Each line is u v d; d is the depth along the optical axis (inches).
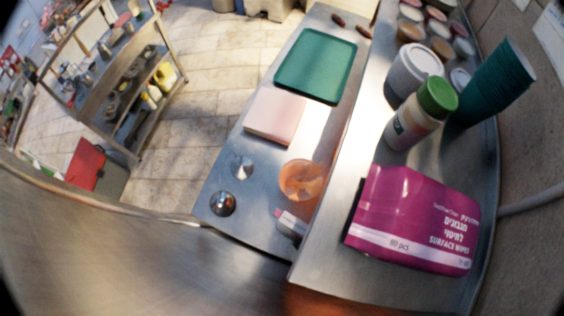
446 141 11.76
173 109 70.65
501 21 11.14
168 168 63.84
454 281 8.87
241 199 26.99
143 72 53.50
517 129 10.10
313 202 27.19
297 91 32.27
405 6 15.29
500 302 5.89
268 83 32.58
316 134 30.12
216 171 27.99
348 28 38.01
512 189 9.58
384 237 8.07
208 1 93.37
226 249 17.28
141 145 61.72
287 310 8.10
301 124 30.52
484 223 9.79
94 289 2.60
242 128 30.04
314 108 31.42
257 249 27.07
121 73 43.35
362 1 71.03
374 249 8.17
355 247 8.84
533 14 4.83
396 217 8.19
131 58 44.40
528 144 8.48
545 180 5.92
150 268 5.83
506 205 9.14
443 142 11.72
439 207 8.32
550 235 3.99
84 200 7.13
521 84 5.88
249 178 27.88
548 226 4.48
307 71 33.47
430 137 11.78
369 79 12.88
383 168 9.97
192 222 22.88
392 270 9.31
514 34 9.27
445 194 8.58
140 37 43.61
